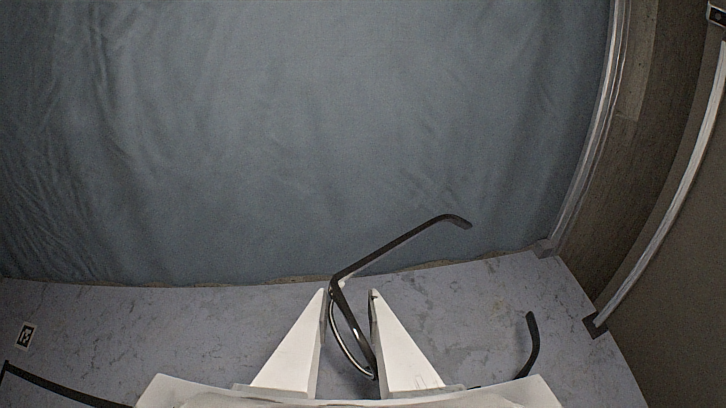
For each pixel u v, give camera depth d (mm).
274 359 99
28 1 150
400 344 111
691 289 589
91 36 250
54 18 195
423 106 426
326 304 154
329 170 473
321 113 416
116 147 366
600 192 684
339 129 433
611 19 317
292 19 326
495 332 498
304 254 579
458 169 517
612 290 1122
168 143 394
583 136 507
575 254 851
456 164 509
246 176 452
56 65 244
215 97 366
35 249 431
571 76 413
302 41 348
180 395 53
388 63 381
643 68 461
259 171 456
